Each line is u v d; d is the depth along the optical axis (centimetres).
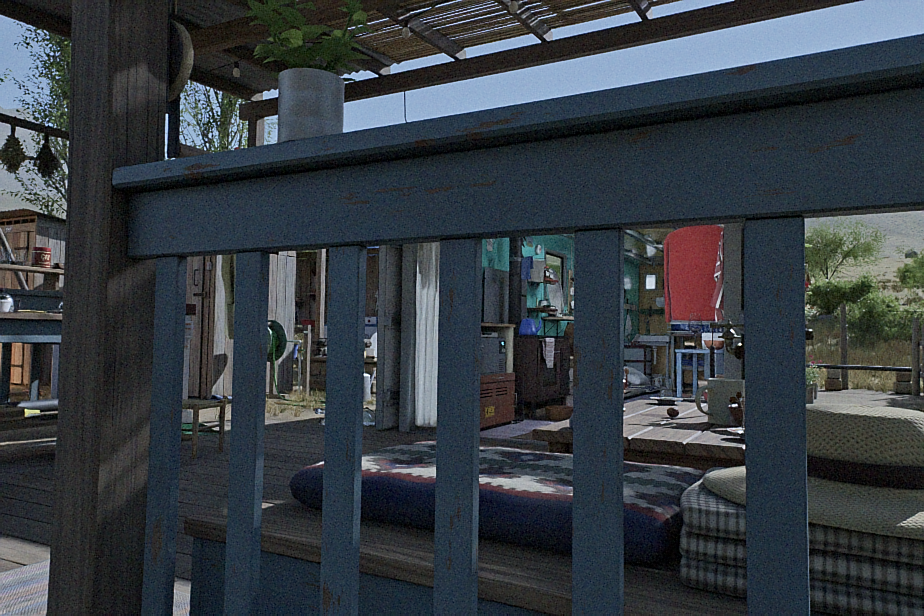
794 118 61.0
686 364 983.5
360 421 84.4
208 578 106.3
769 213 61.7
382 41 468.3
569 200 70.7
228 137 1501.3
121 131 104.1
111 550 102.4
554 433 171.0
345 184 84.9
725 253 400.4
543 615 80.1
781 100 61.1
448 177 77.8
